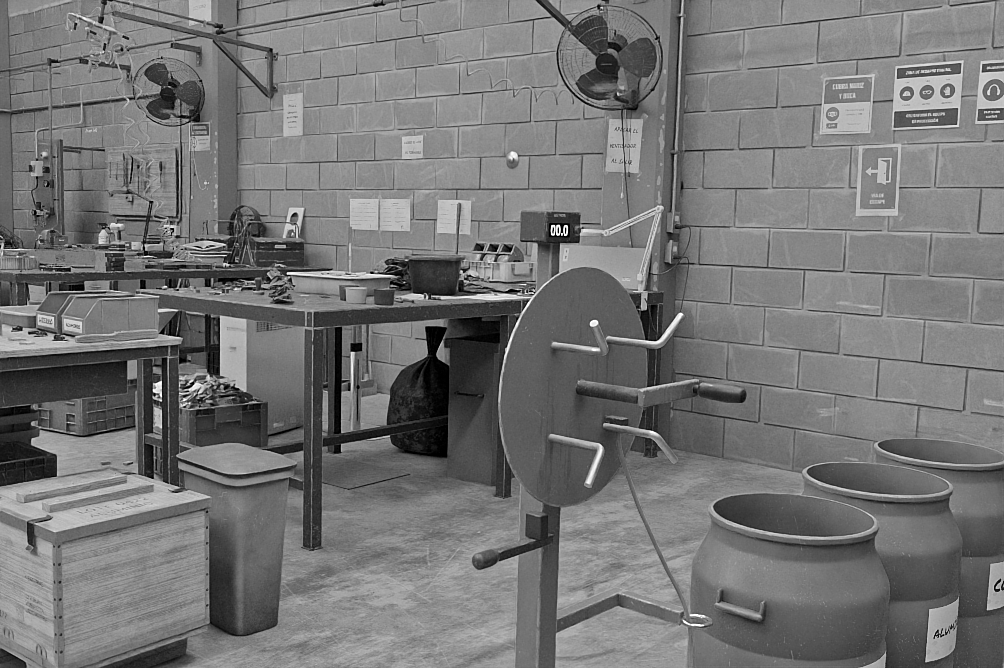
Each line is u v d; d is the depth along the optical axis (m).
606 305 1.651
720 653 2.056
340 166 7.378
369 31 7.083
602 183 5.645
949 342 4.661
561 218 1.613
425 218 6.838
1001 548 2.670
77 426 5.546
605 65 5.029
